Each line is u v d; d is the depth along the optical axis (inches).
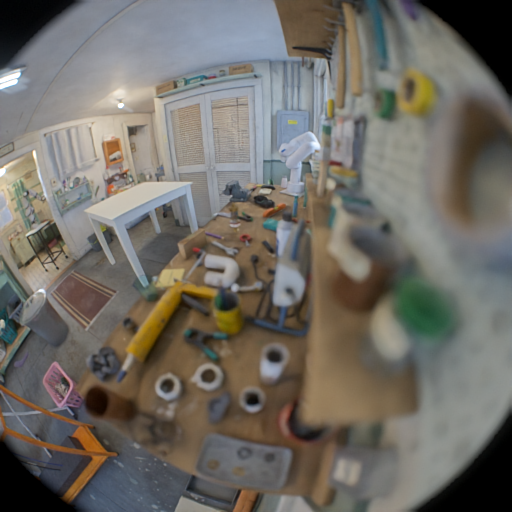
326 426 7.98
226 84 57.95
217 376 13.12
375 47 3.19
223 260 24.82
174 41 25.95
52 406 20.53
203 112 69.53
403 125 5.59
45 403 19.69
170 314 18.28
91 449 13.99
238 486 5.49
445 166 2.52
